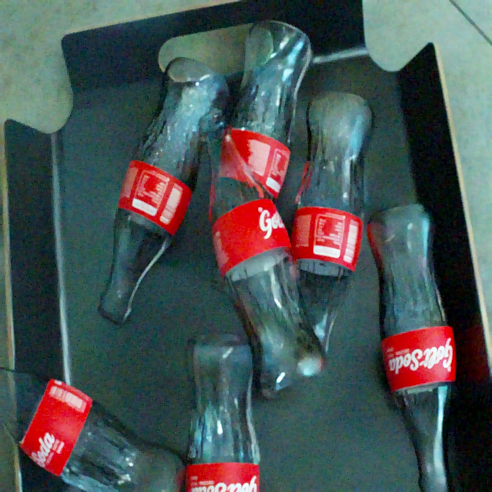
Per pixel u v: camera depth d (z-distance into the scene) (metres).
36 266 0.699
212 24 0.725
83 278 0.718
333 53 0.745
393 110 0.730
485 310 0.640
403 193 0.713
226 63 0.760
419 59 0.708
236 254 0.627
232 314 0.701
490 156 0.721
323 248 0.658
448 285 0.671
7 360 0.712
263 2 0.716
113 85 0.750
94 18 0.781
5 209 0.688
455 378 0.661
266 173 0.680
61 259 0.721
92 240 0.725
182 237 0.719
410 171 0.714
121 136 0.745
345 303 0.695
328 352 0.687
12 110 0.766
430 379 0.630
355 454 0.667
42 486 0.651
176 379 0.692
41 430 0.611
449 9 0.756
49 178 0.734
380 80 0.738
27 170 0.715
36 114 0.763
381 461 0.664
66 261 0.722
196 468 0.629
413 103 0.714
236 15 0.721
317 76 0.744
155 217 0.678
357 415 0.674
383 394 0.676
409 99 0.719
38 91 0.768
